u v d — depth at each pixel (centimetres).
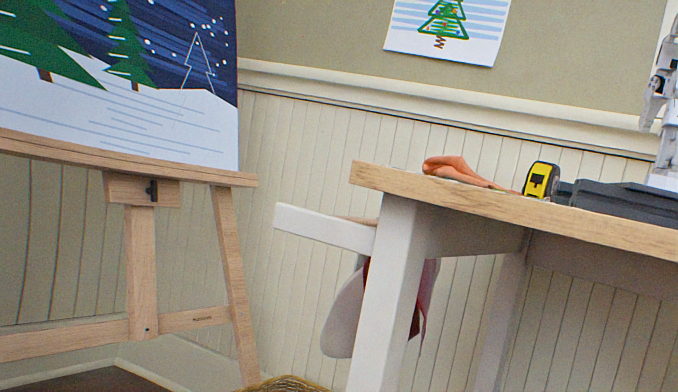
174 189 95.8
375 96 111.6
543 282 101.9
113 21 86.5
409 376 115.0
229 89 106.0
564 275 100.2
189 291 139.1
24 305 130.4
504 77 101.8
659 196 49.0
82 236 135.0
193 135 98.7
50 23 80.6
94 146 83.2
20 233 126.0
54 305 134.7
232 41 106.1
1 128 72.2
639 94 92.7
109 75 85.3
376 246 52.9
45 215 128.2
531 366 104.1
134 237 90.9
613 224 40.6
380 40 111.6
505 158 103.0
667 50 73.2
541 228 42.8
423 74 108.4
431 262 76.9
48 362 136.6
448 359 111.1
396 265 52.2
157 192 90.7
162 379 142.8
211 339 137.3
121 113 86.6
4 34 77.2
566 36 96.8
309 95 118.1
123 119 86.8
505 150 102.8
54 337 83.5
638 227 40.0
